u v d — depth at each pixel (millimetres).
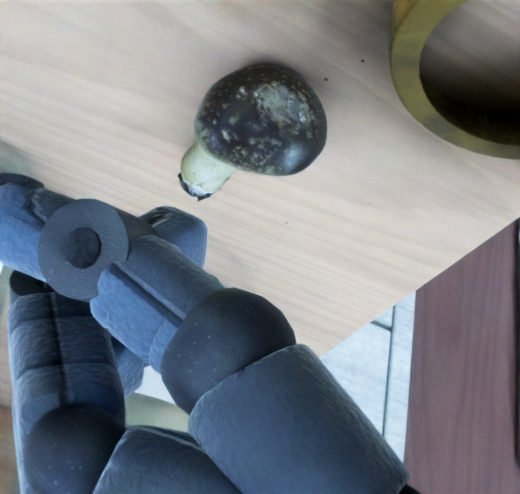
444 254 353
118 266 166
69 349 173
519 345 805
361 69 285
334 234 352
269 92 276
